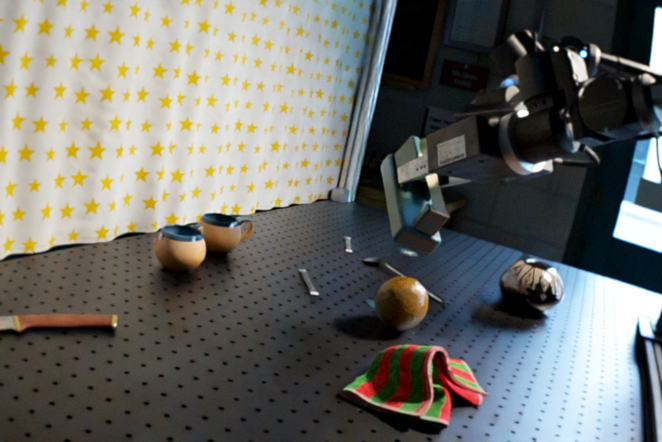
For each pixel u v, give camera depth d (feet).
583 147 1.874
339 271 3.325
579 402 2.171
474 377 2.277
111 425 1.490
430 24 7.660
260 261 3.213
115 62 2.682
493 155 1.942
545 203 7.284
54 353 1.775
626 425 1.995
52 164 2.556
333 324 2.558
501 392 2.177
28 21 2.172
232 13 3.390
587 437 1.884
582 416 2.049
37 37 2.262
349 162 5.379
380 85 8.156
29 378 1.585
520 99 2.535
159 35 2.946
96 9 2.501
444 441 1.765
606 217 6.916
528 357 2.576
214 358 2.029
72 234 2.822
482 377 2.289
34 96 2.350
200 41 3.214
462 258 4.198
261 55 3.822
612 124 1.596
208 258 3.079
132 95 2.901
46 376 1.628
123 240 3.062
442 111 7.380
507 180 2.243
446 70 7.614
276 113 4.244
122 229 3.160
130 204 3.171
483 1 7.260
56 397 1.538
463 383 2.059
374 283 3.247
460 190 7.810
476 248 4.616
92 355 1.835
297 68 4.244
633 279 6.851
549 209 7.268
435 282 3.481
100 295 2.316
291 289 2.884
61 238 2.771
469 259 4.211
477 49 7.371
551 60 1.811
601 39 6.628
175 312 2.332
